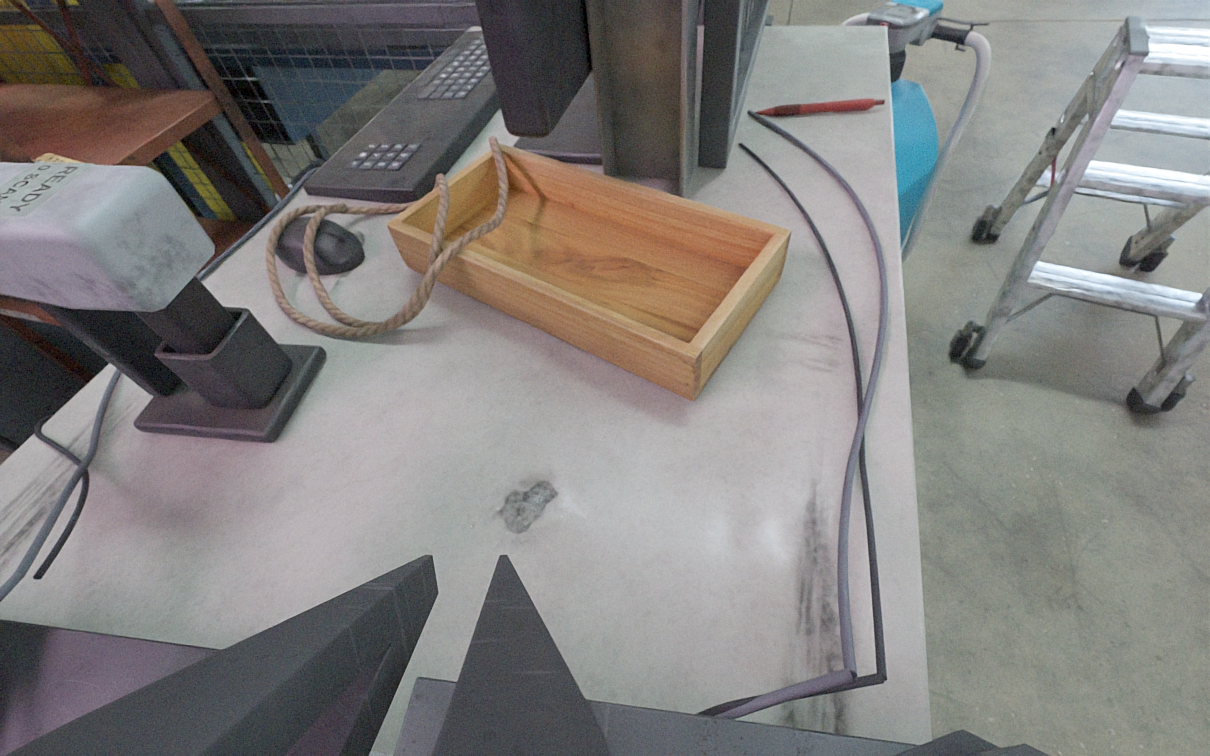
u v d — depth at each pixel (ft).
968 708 3.559
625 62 1.599
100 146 3.608
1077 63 8.674
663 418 1.250
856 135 1.915
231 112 4.069
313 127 5.681
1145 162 6.927
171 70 4.111
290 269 1.759
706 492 1.124
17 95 4.395
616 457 1.198
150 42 3.966
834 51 2.351
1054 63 8.749
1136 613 3.801
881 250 1.504
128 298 0.997
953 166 7.291
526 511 1.139
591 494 1.148
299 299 1.658
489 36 1.215
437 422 1.309
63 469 1.336
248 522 1.190
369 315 1.579
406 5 3.257
